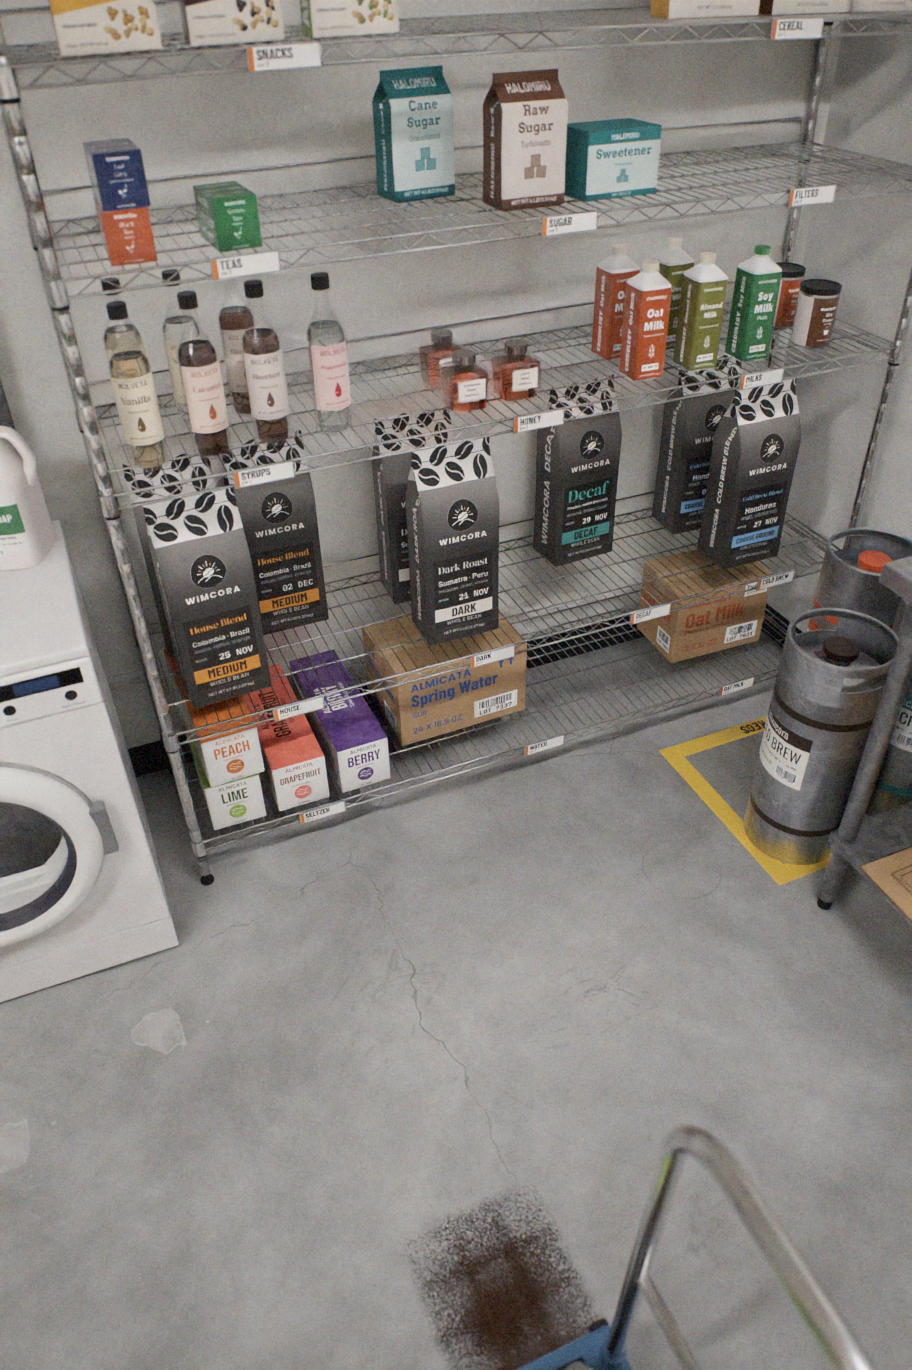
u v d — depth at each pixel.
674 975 2.123
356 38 1.565
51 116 1.746
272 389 1.803
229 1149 1.837
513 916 2.261
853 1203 1.728
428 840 2.456
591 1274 1.648
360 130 1.964
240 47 1.416
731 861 2.377
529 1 1.945
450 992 2.103
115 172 1.470
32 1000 2.106
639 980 2.115
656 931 2.217
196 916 2.281
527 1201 1.749
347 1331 1.587
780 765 2.227
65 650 1.675
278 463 1.811
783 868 2.354
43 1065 1.982
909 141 2.151
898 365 2.276
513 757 2.530
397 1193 1.766
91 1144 1.848
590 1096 1.906
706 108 2.218
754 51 2.183
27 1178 1.797
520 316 2.336
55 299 1.508
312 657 2.612
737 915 2.247
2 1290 1.642
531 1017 2.050
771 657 3.029
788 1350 1.547
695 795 2.559
